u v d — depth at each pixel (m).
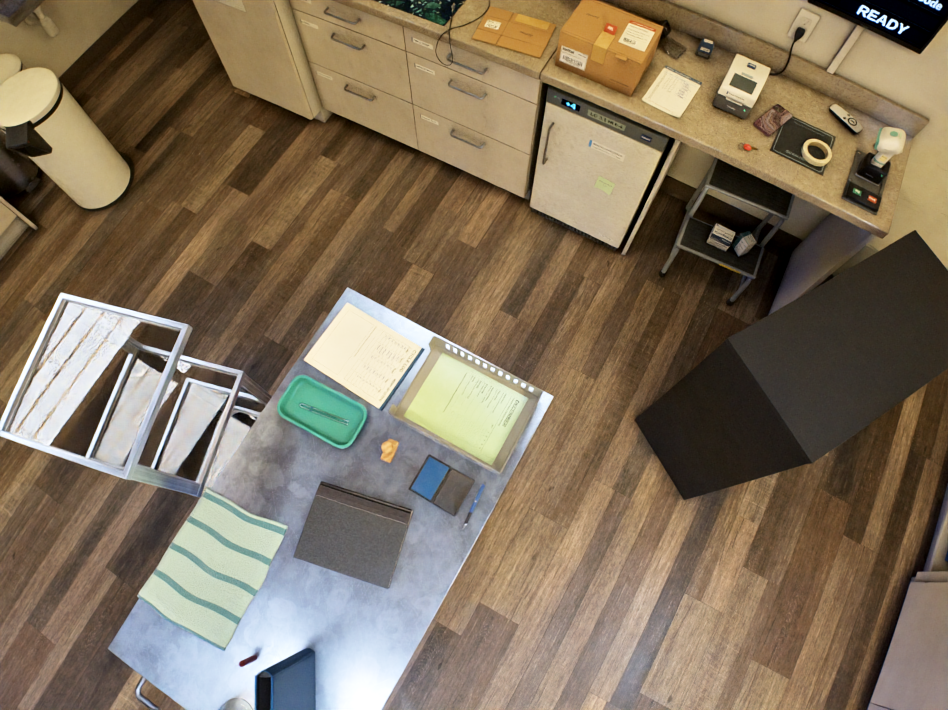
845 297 1.620
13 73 2.587
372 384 1.643
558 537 2.362
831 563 2.303
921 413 2.513
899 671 1.967
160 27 3.384
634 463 2.460
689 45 2.072
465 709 2.146
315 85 2.847
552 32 2.084
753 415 1.632
